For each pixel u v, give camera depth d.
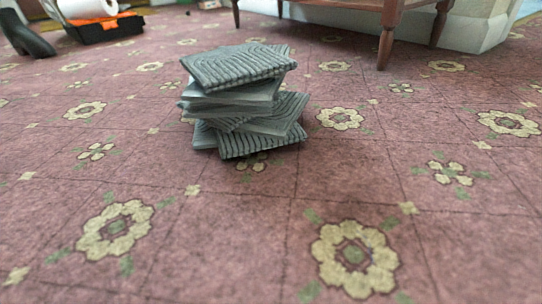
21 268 0.321
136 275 0.305
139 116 0.625
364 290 0.276
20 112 0.685
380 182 0.401
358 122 0.543
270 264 0.305
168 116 0.616
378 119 0.547
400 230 0.331
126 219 0.373
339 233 0.333
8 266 0.325
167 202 0.395
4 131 0.607
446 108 0.566
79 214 0.386
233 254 0.319
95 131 0.580
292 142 0.465
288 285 0.285
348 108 0.593
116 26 1.285
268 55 0.448
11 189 0.441
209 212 0.374
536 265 0.286
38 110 0.688
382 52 0.725
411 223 0.338
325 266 0.299
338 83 0.708
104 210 0.390
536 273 0.279
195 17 1.673
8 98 0.768
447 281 0.278
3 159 0.514
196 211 0.377
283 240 0.330
